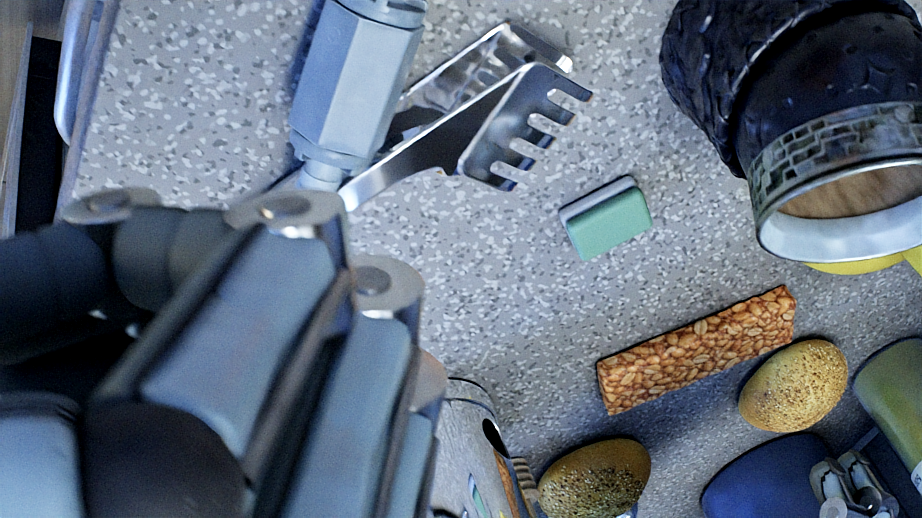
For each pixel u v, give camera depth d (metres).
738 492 0.643
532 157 0.346
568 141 0.381
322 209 0.108
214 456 0.068
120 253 0.112
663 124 0.391
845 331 0.574
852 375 0.623
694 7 0.340
